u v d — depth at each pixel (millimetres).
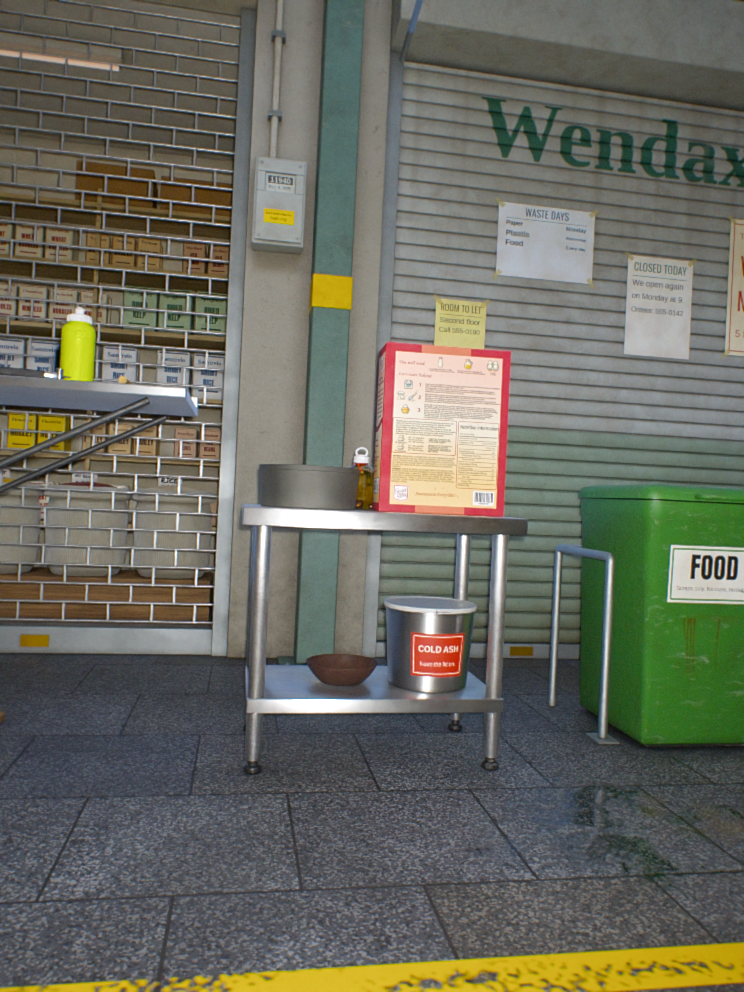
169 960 1022
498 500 1896
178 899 1175
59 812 1466
